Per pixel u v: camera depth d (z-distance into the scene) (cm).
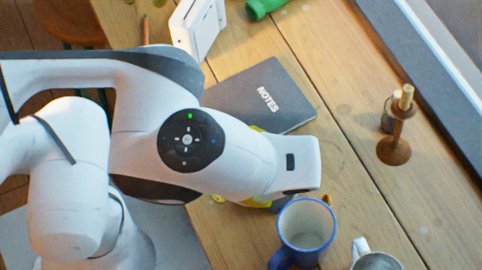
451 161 123.4
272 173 85.1
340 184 122.6
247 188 83.3
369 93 131.2
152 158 77.9
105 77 84.6
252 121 128.5
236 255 117.5
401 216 119.0
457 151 122.8
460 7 142.0
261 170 83.3
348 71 133.9
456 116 124.8
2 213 227.3
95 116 109.6
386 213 119.4
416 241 116.7
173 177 77.7
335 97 131.2
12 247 139.7
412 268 114.5
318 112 129.9
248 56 137.0
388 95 130.7
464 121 124.2
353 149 126.1
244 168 78.8
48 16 180.5
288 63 135.6
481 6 141.8
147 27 140.8
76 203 100.7
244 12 142.3
